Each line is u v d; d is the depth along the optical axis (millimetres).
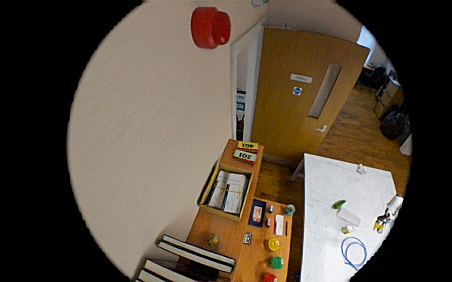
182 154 413
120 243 235
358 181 1729
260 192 2366
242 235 581
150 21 204
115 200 219
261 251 1205
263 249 1215
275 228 1325
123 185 233
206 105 498
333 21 1163
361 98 4423
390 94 3273
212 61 465
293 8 1187
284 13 1240
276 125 2078
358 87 4929
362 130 3407
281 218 1384
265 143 2409
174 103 328
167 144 336
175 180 403
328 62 1321
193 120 433
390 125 3065
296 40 1281
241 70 2744
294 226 2039
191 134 439
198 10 298
